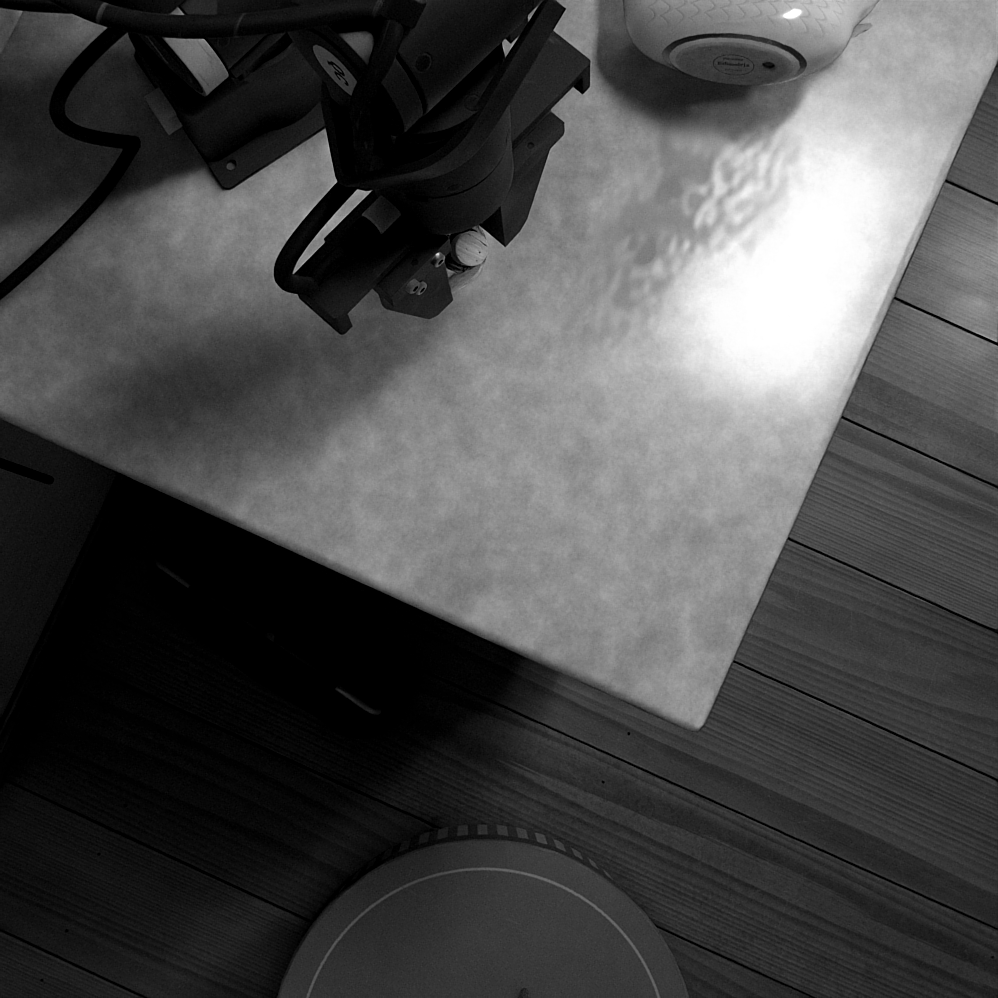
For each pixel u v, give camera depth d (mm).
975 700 1752
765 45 786
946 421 1778
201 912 1726
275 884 1729
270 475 844
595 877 1561
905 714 1750
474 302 853
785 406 849
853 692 1752
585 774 1742
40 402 847
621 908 1558
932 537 1767
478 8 517
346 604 1756
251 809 1736
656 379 850
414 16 496
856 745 1747
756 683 1752
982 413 1779
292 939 1724
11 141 859
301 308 852
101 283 852
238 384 848
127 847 1731
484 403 848
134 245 854
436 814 1737
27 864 1728
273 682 1616
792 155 861
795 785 1742
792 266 856
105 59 863
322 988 1549
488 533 842
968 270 1793
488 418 848
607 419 848
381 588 841
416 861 1561
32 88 861
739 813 1744
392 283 661
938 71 866
